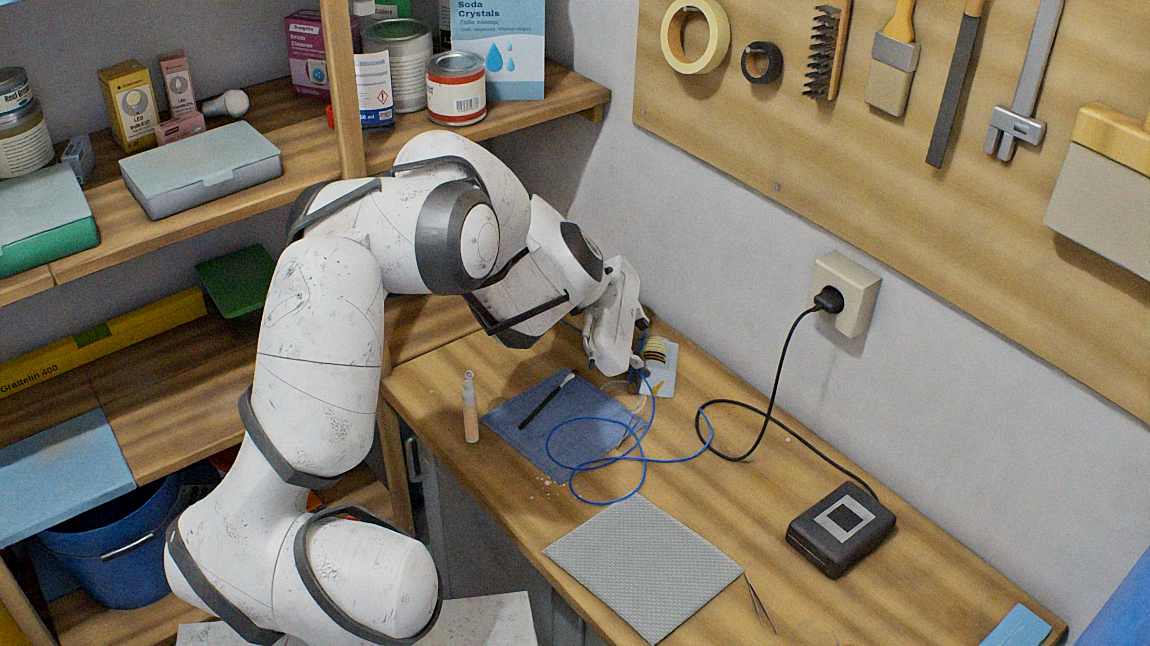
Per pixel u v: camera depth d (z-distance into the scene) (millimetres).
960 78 885
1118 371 874
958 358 1067
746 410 1366
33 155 1153
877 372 1188
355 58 1205
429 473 1518
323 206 820
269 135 1281
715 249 1368
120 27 1250
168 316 1484
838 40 995
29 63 1190
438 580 800
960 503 1145
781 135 1149
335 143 1259
